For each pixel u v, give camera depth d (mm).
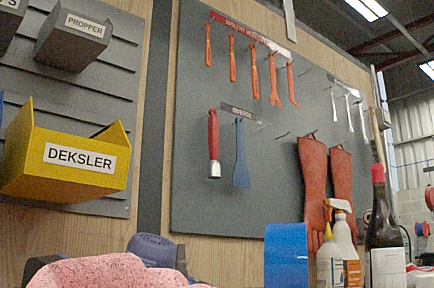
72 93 774
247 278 979
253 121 1105
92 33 658
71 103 768
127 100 857
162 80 941
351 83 1600
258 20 1262
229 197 981
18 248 645
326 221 1160
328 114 1384
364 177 1462
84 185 536
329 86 1381
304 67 1351
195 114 969
